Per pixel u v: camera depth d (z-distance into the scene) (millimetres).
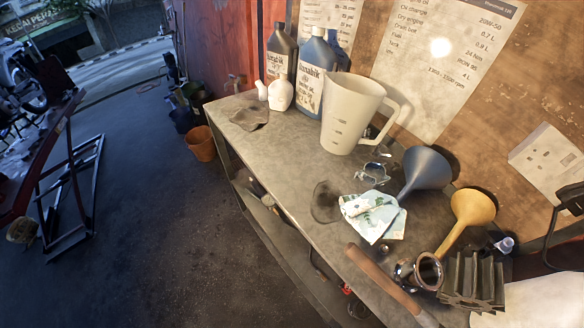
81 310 553
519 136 152
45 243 654
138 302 699
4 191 337
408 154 290
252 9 555
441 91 235
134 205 1118
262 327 730
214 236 1054
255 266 955
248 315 767
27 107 628
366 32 288
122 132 1725
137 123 1857
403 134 345
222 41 918
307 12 363
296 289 882
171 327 656
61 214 921
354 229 252
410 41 233
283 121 429
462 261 161
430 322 141
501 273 117
